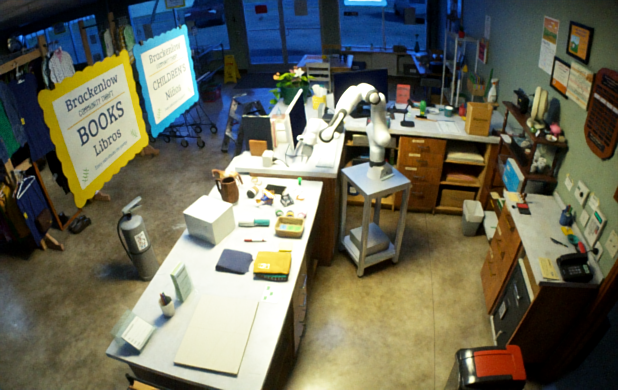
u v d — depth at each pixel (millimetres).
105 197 4445
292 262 2010
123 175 4994
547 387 1735
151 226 3921
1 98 2852
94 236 3899
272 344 1591
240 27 7950
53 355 2607
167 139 5650
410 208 3547
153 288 1974
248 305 1778
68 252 3716
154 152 5357
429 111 3326
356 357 2339
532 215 1908
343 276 2987
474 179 3118
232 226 2299
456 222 3297
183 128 6095
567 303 1504
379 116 2343
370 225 3085
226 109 6580
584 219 1588
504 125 2550
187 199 4267
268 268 1926
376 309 2648
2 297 3213
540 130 2016
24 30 9727
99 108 1104
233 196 2476
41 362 2549
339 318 2643
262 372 1477
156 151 5334
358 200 3658
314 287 2938
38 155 3546
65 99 957
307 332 2586
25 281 3390
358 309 2681
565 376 1744
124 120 1237
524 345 1780
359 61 7477
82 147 1053
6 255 3798
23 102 3254
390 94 6414
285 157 2812
